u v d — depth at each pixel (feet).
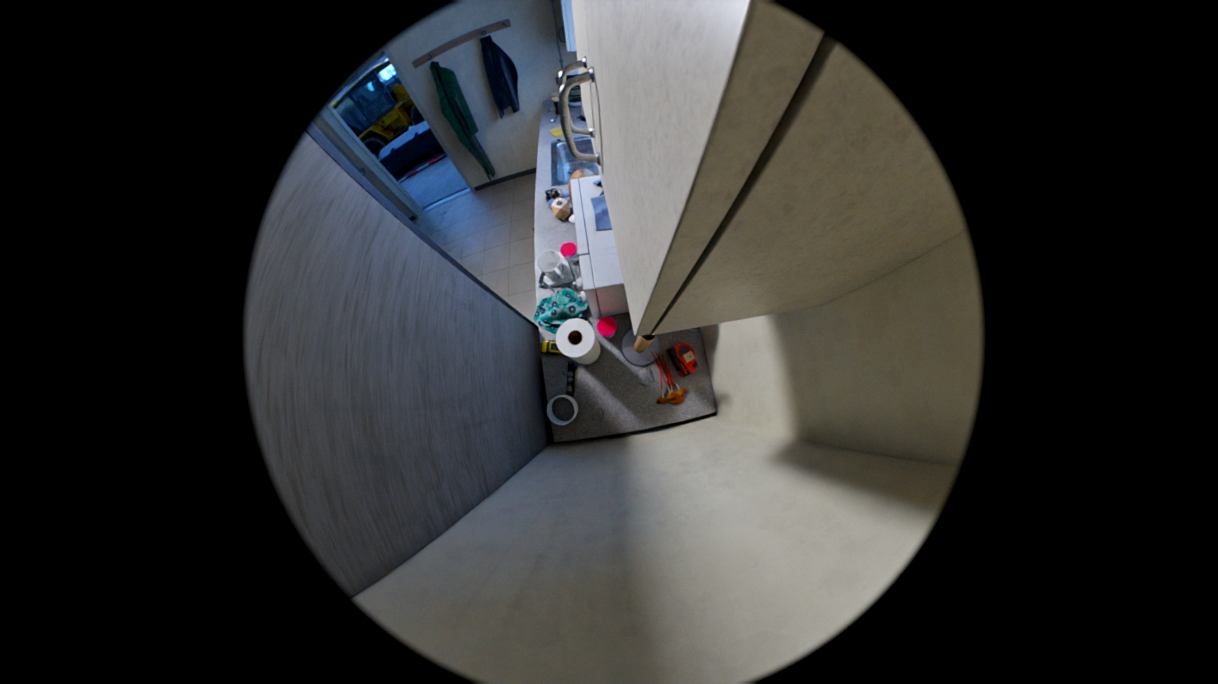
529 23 1.658
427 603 0.203
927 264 0.244
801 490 0.608
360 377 0.487
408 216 6.645
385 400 0.592
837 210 0.172
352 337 0.469
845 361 0.748
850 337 0.707
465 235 6.564
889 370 0.482
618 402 2.507
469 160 5.577
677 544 0.580
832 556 0.231
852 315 0.681
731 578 0.345
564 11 1.126
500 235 6.486
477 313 1.506
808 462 0.783
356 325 0.492
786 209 0.186
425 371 0.882
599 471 1.503
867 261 0.330
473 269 6.232
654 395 2.519
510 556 0.556
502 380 1.750
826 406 0.882
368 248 0.535
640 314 0.597
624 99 0.257
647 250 0.385
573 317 2.693
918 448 0.269
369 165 3.449
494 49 2.011
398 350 0.718
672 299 0.500
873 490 0.338
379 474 0.445
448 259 1.173
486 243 6.436
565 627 0.253
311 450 0.204
